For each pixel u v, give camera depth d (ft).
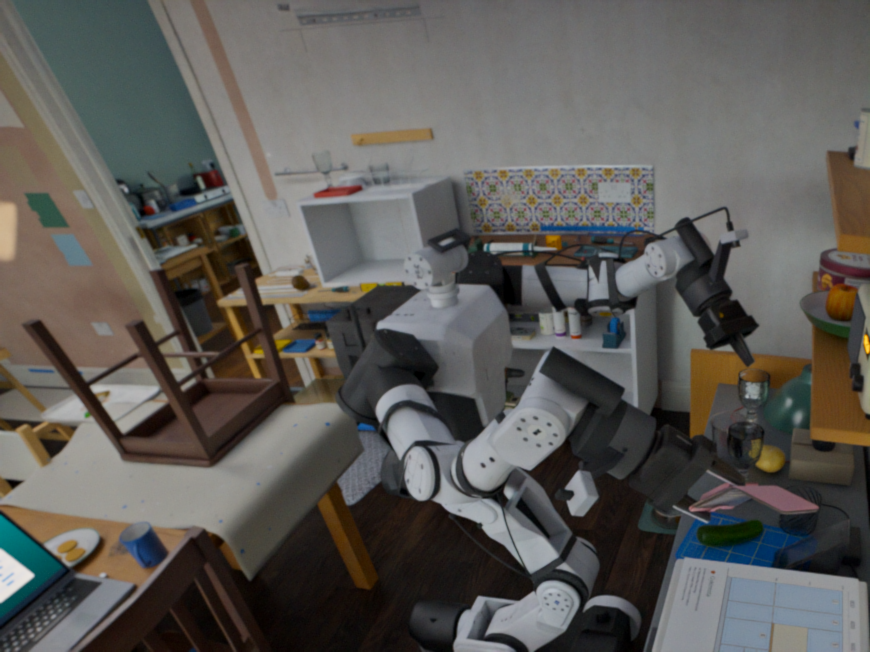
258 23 7.398
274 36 7.478
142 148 16.266
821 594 3.344
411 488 2.902
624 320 9.496
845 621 3.206
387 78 7.664
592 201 8.527
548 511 5.016
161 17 7.489
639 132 7.746
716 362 5.910
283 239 9.664
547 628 5.530
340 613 7.570
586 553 5.234
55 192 9.652
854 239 2.478
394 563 8.204
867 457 5.369
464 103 7.780
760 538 4.410
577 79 7.370
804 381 5.307
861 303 3.290
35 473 5.694
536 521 5.074
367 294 3.867
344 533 7.160
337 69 7.661
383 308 3.659
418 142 8.250
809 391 5.280
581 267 4.312
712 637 3.146
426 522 8.801
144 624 3.636
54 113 8.713
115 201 9.745
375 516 8.936
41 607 4.191
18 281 11.175
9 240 10.522
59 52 14.018
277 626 7.423
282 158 8.663
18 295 11.431
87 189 9.457
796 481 4.900
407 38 7.280
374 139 8.242
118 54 15.270
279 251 9.838
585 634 6.460
